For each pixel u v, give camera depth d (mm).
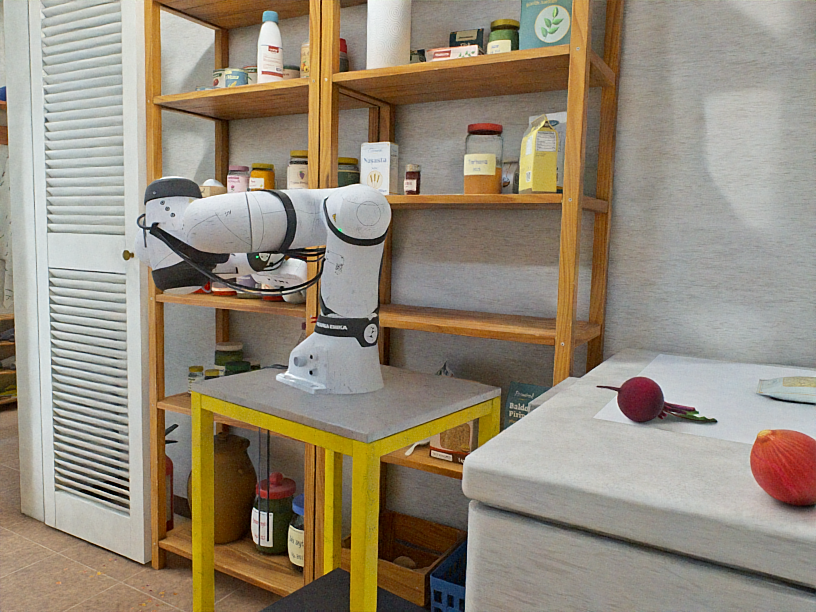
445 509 1860
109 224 2059
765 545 591
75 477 2251
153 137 1916
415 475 1903
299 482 2136
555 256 1641
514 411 1495
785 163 1372
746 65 1395
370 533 974
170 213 1139
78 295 2159
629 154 1531
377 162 1625
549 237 1645
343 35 1918
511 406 1500
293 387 1217
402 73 1474
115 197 2003
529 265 1677
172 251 1133
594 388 1097
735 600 607
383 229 1121
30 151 2231
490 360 1753
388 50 1522
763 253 1405
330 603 1346
